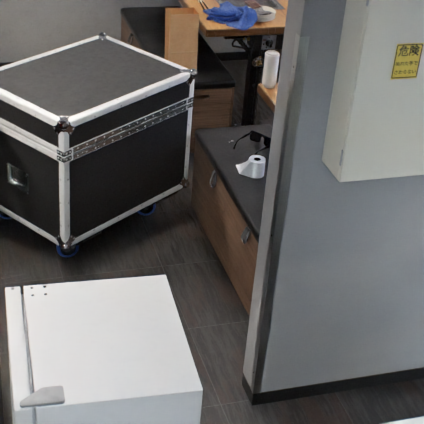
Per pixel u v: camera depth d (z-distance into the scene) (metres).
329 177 2.954
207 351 3.656
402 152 2.804
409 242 3.206
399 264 3.248
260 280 3.186
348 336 3.367
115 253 4.190
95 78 4.022
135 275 4.057
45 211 3.931
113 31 5.884
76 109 3.748
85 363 2.280
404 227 3.162
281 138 2.870
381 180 3.023
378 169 2.813
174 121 4.191
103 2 5.763
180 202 4.611
